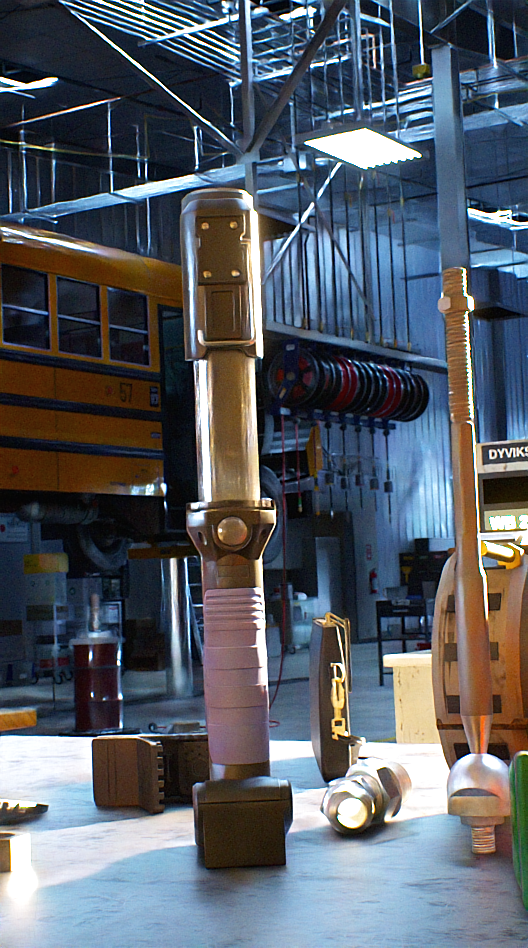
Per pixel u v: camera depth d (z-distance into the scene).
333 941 0.616
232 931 0.641
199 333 0.807
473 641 0.801
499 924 0.634
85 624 20.325
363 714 13.263
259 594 0.816
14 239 13.034
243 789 0.792
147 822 0.957
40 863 0.825
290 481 17.178
